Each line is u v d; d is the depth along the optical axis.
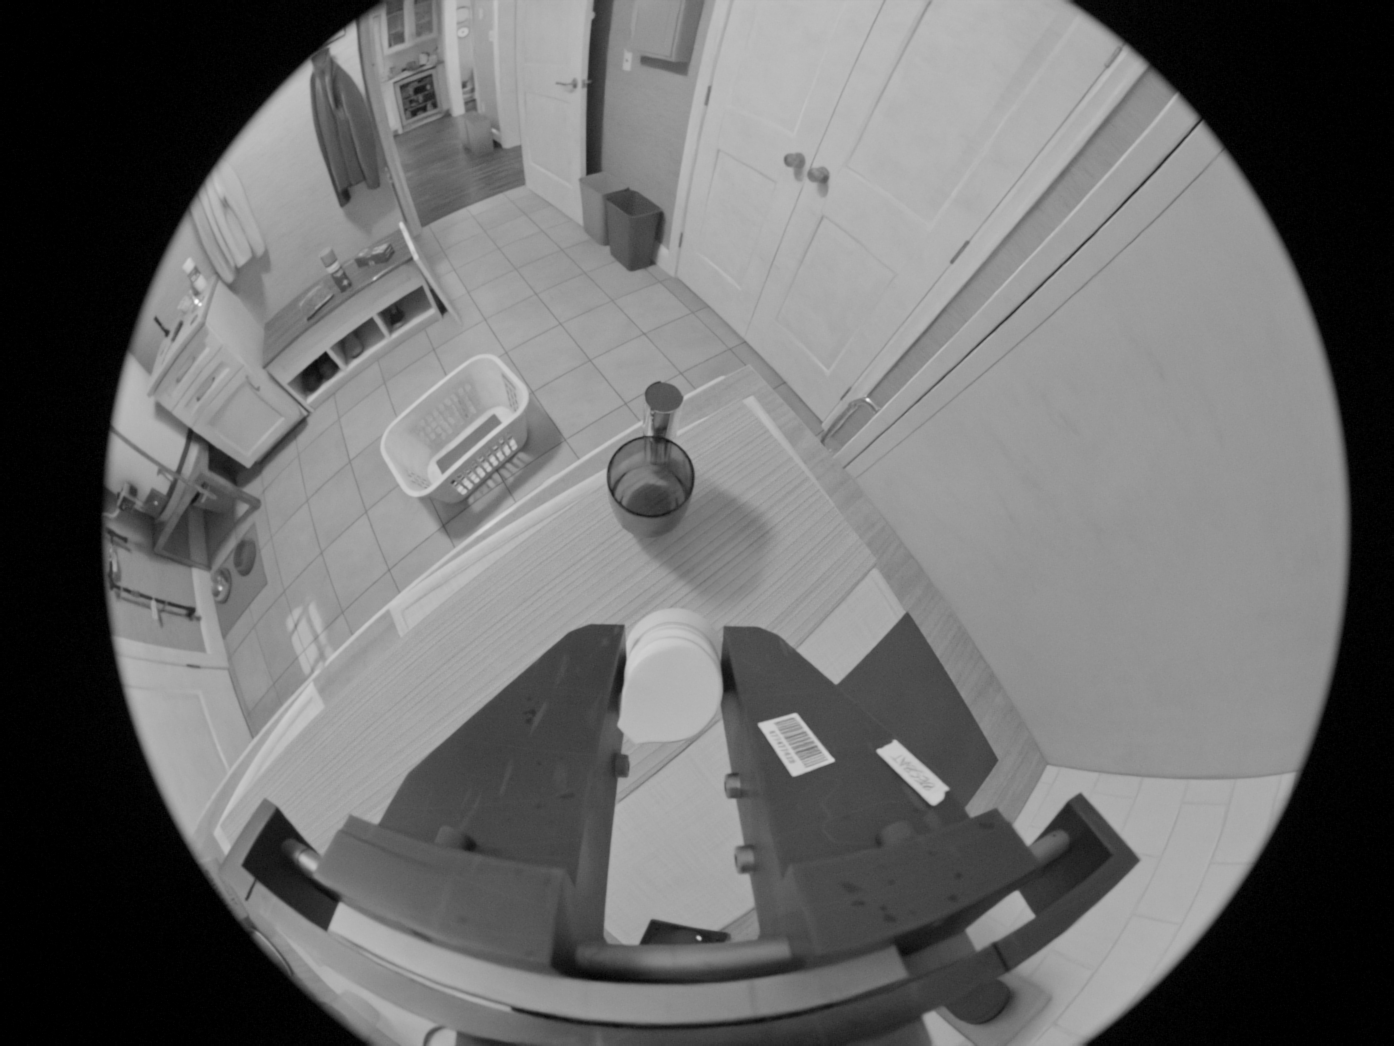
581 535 0.372
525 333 1.584
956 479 0.339
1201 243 0.061
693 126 1.065
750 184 1.151
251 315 0.705
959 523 0.366
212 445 0.829
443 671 0.300
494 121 1.959
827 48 0.548
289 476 1.095
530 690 0.070
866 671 0.394
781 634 0.388
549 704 0.067
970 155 0.582
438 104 2.110
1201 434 0.122
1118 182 0.085
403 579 1.164
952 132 0.562
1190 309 0.092
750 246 1.391
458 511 1.294
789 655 0.093
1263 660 0.092
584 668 0.080
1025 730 0.422
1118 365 0.158
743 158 1.072
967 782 0.377
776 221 1.202
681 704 0.065
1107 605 0.248
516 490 1.373
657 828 0.304
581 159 1.439
